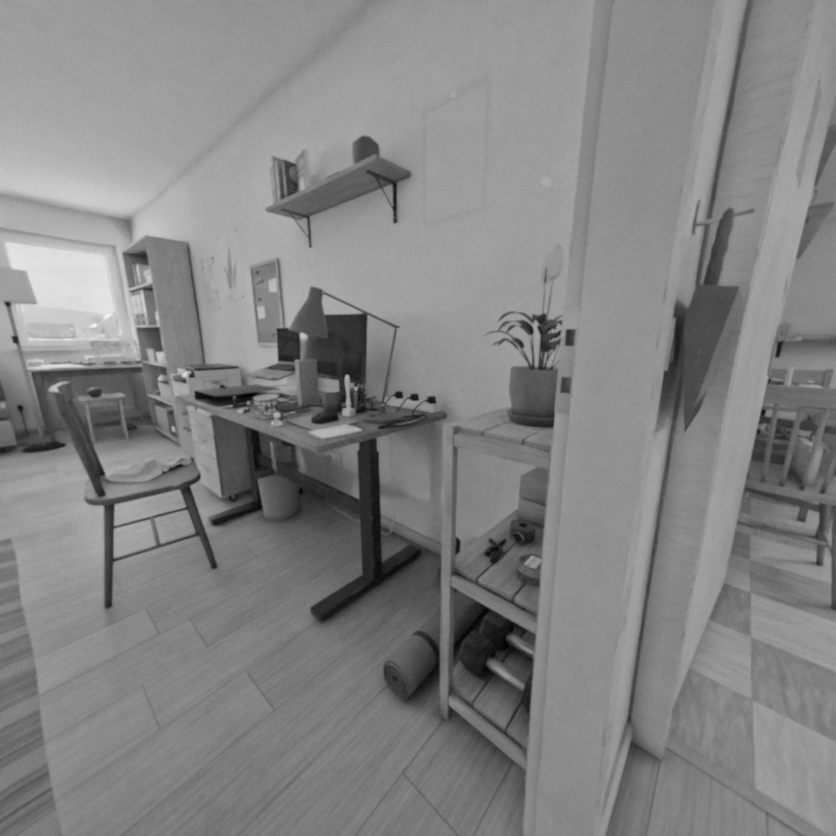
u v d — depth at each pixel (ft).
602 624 1.875
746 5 2.094
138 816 2.740
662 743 3.039
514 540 3.406
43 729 3.342
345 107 5.616
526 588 2.801
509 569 3.026
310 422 4.453
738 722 3.384
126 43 5.722
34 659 4.042
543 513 3.643
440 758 3.069
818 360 8.573
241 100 6.993
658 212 1.441
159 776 2.973
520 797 2.823
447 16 4.293
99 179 10.628
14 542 6.292
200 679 3.772
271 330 8.280
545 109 3.754
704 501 2.557
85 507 7.524
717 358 2.125
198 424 7.295
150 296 11.261
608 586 1.821
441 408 5.096
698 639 4.064
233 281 9.193
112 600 4.809
